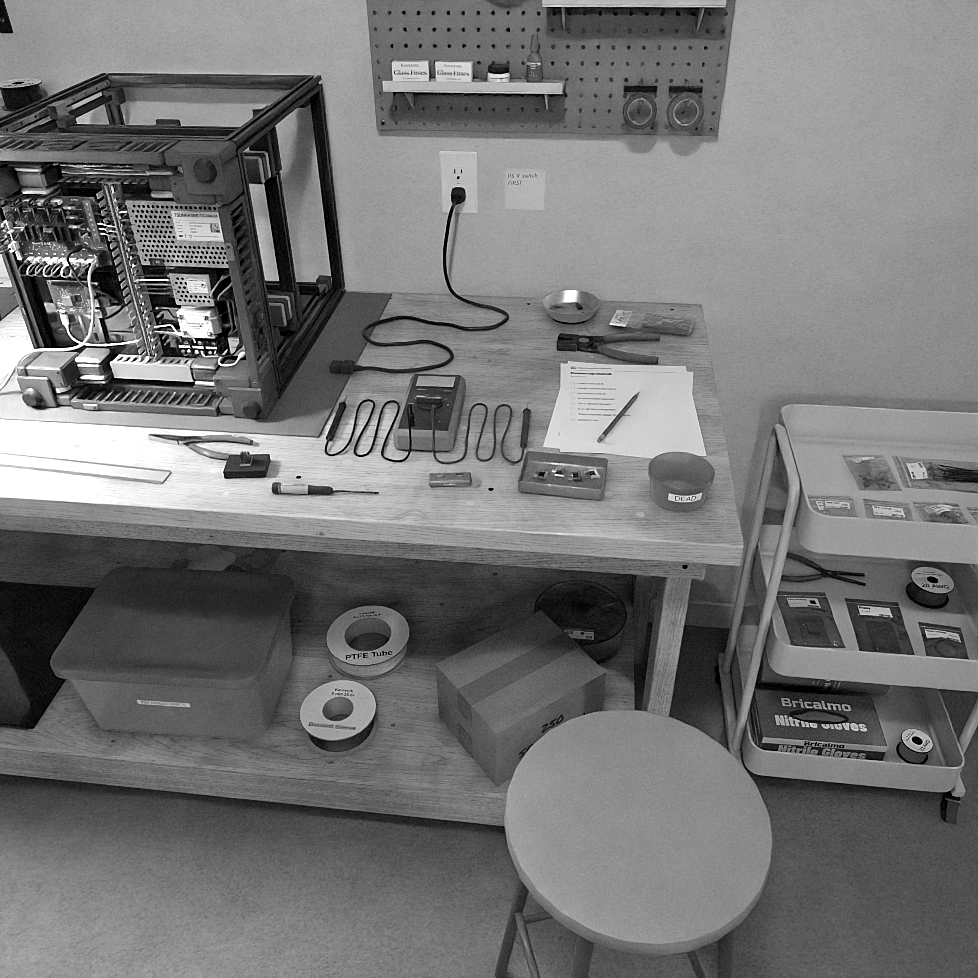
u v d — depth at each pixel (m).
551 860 1.048
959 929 1.614
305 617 2.010
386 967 1.573
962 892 1.671
